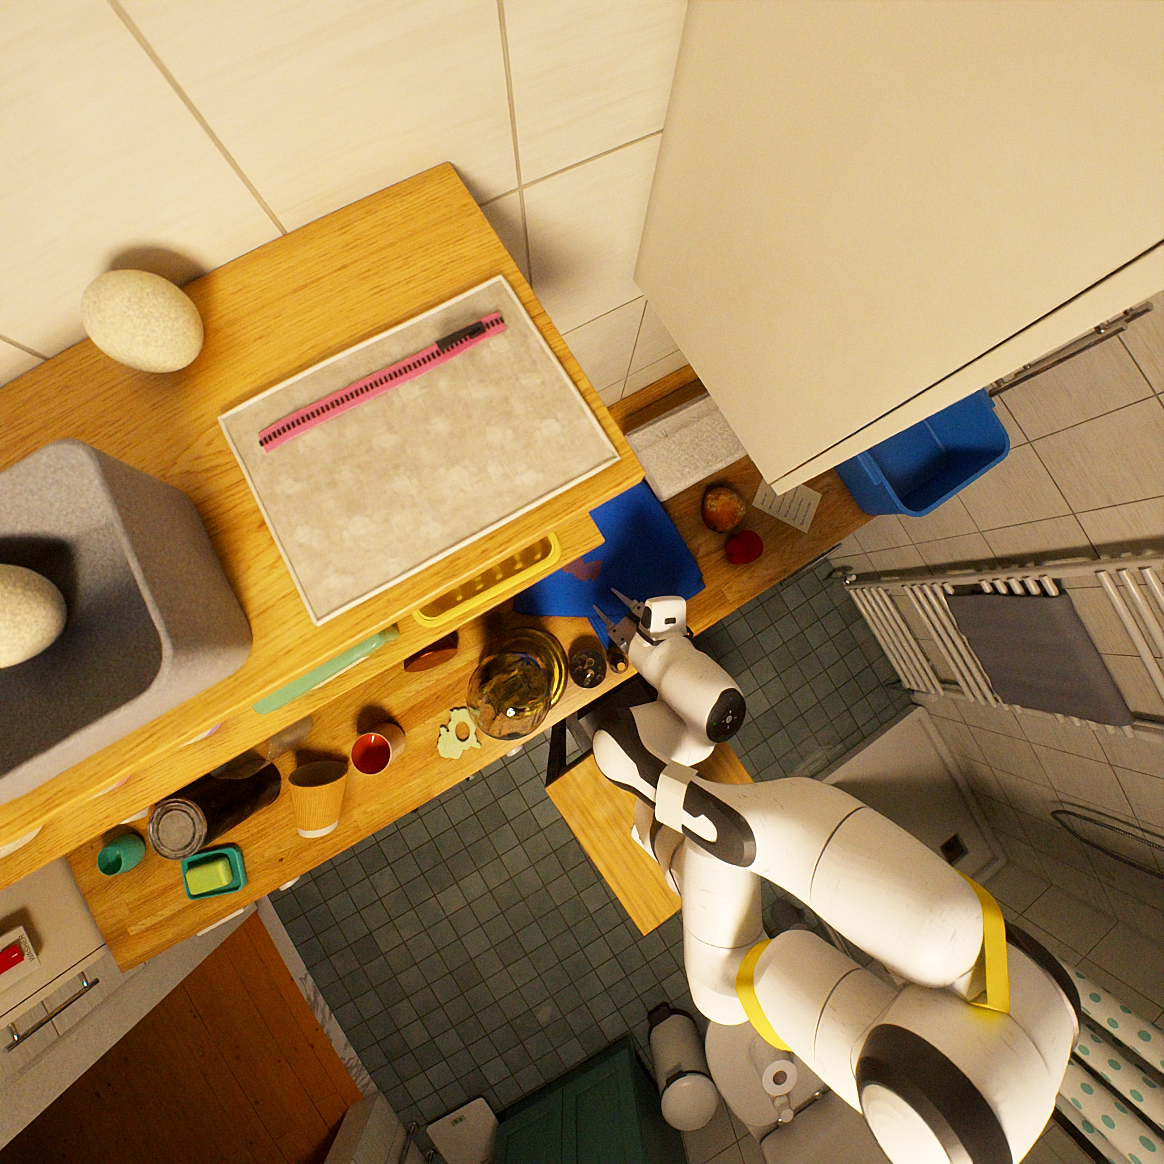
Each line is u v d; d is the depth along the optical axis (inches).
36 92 6.83
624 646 26.42
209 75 8.08
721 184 14.42
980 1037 9.86
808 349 14.98
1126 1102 21.33
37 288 9.52
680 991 63.39
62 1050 34.38
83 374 10.98
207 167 9.50
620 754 20.55
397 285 11.79
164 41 7.26
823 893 13.47
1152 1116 19.36
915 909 11.52
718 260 16.62
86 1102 55.74
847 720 70.74
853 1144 41.12
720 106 12.69
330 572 10.39
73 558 10.10
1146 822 40.60
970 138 7.89
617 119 14.08
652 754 19.65
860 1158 39.60
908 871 12.28
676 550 35.32
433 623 20.05
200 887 30.28
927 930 11.11
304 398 10.99
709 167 14.46
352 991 61.04
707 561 37.23
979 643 47.25
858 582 65.80
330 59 8.95
